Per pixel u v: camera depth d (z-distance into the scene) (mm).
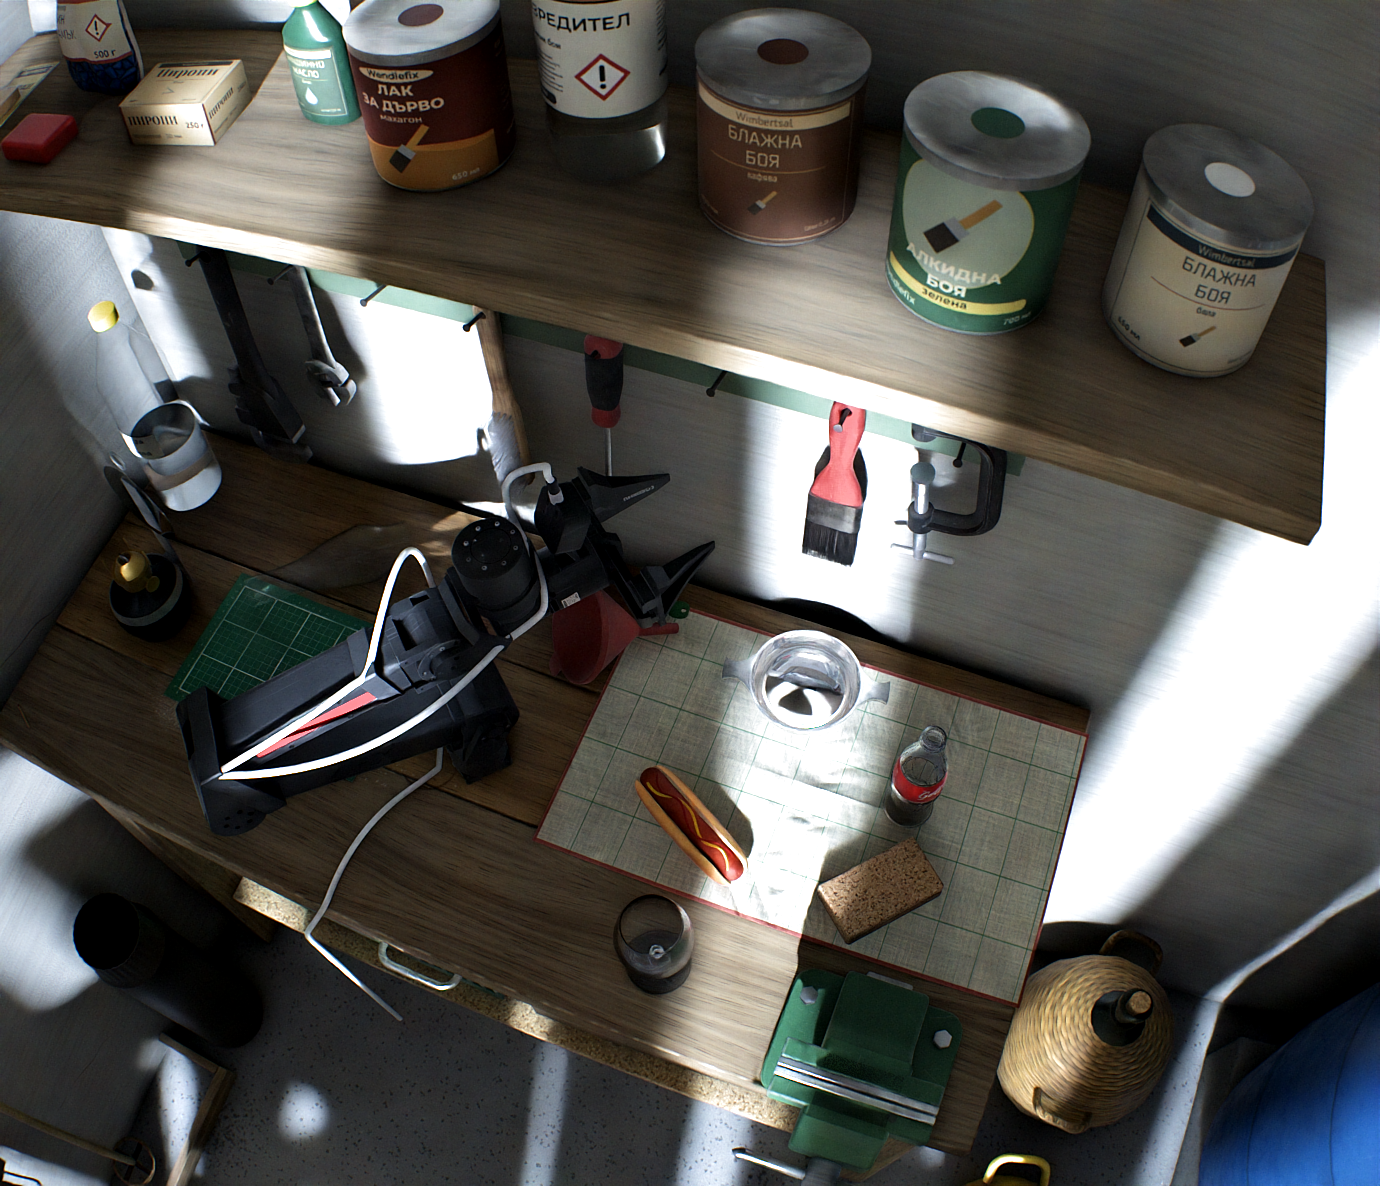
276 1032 1885
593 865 1173
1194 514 980
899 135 759
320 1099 1824
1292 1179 1214
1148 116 694
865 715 1260
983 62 711
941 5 687
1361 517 898
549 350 1126
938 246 611
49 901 1453
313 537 1393
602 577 1045
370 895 1154
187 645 1312
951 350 649
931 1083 935
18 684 1282
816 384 651
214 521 1408
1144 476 611
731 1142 1799
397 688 1018
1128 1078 1569
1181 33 634
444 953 1122
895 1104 936
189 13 893
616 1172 1771
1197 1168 1630
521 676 1290
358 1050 1874
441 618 1009
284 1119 1801
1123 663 1197
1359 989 1663
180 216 731
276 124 785
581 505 978
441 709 1112
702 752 1239
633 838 1187
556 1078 1856
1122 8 637
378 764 1100
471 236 705
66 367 1240
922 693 1274
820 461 1116
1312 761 1208
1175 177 572
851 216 712
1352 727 1130
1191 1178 1635
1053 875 1159
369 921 1139
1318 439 617
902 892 1124
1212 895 1563
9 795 1328
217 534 1397
